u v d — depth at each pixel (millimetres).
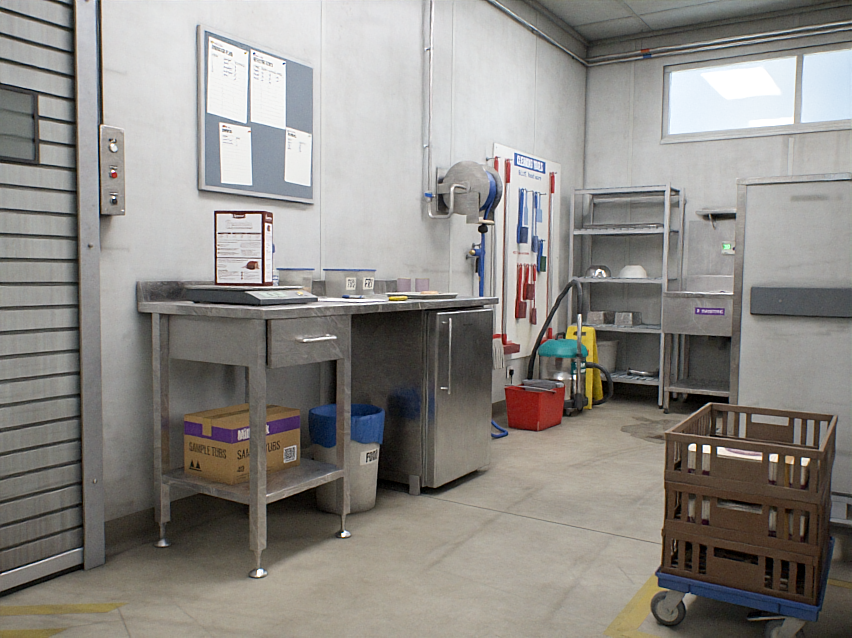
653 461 4128
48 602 2303
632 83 6238
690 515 2171
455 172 4433
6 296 2307
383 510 3227
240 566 2600
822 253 3120
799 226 3161
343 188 3748
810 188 3132
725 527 2062
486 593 2406
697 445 2092
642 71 6191
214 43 2987
